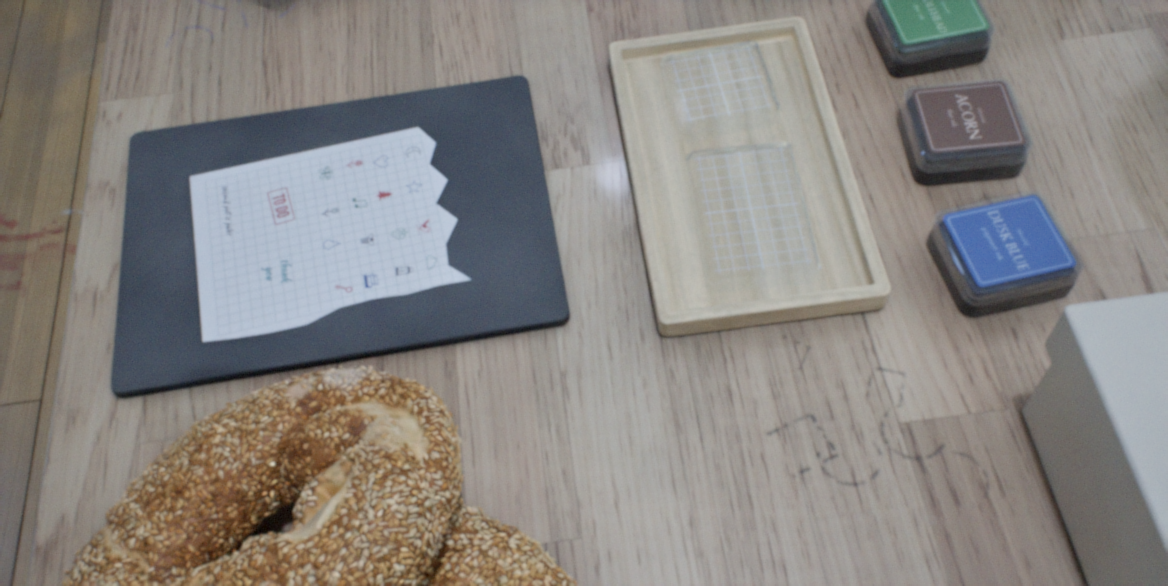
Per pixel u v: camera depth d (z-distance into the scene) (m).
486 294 0.497
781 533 0.437
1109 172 0.520
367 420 0.411
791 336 0.484
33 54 1.859
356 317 0.495
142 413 0.482
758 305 0.477
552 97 0.566
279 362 0.485
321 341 0.489
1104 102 0.542
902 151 0.534
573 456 0.459
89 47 1.860
